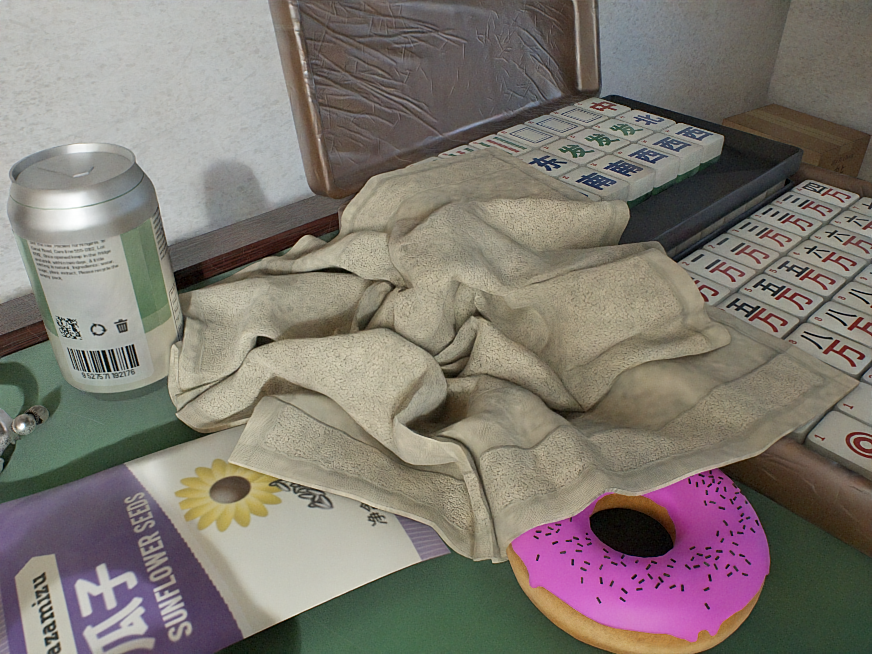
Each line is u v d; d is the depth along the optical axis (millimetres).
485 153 538
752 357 389
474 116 623
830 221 525
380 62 547
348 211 505
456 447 328
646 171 521
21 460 372
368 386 365
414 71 570
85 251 350
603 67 1514
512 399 348
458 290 415
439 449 333
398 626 300
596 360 383
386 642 295
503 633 298
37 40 824
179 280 496
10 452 376
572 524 299
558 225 432
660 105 1714
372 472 337
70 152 380
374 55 542
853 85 1880
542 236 432
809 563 327
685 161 547
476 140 564
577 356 380
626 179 511
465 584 317
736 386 364
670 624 270
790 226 512
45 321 382
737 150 608
